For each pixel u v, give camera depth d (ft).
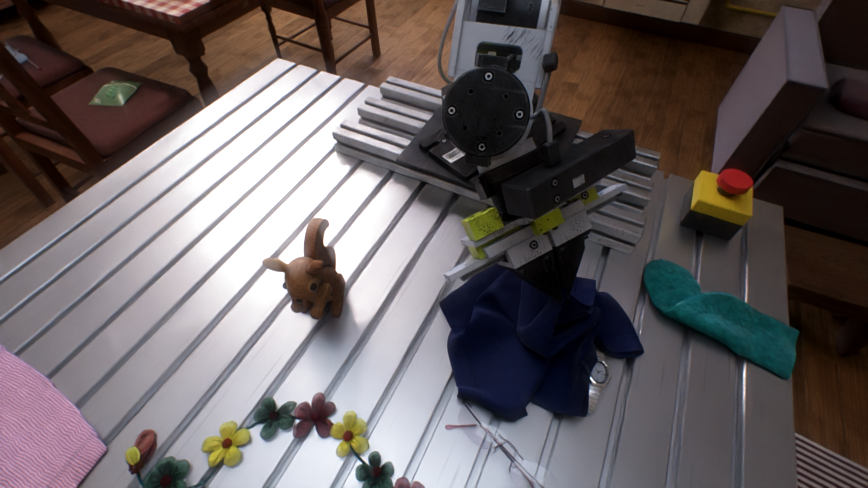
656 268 1.809
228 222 1.975
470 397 1.411
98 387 1.509
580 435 1.401
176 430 1.404
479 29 1.064
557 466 1.342
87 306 1.686
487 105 0.953
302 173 2.193
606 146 1.078
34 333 1.611
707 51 8.891
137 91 4.995
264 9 7.325
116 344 1.586
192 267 1.811
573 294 1.653
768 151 5.074
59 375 1.509
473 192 2.047
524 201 0.998
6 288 1.735
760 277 1.811
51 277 1.771
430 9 10.035
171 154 2.281
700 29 8.910
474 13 1.146
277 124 2.454
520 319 1.564
